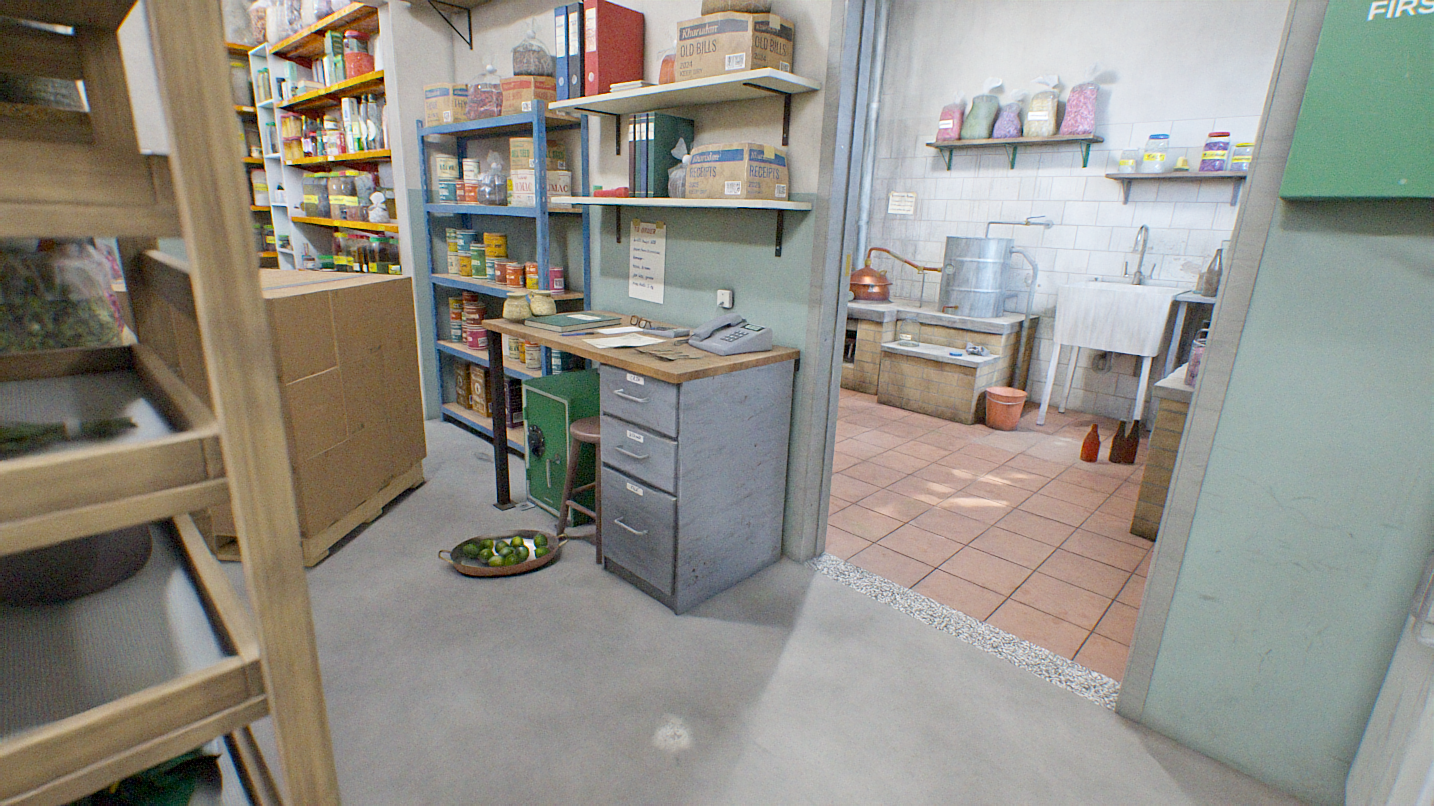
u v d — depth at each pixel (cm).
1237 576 142.4
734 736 152.9
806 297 209.2
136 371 85.0
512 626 190.2
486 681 167.7
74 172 45.3
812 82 189.2
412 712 156.5
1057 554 244.4
